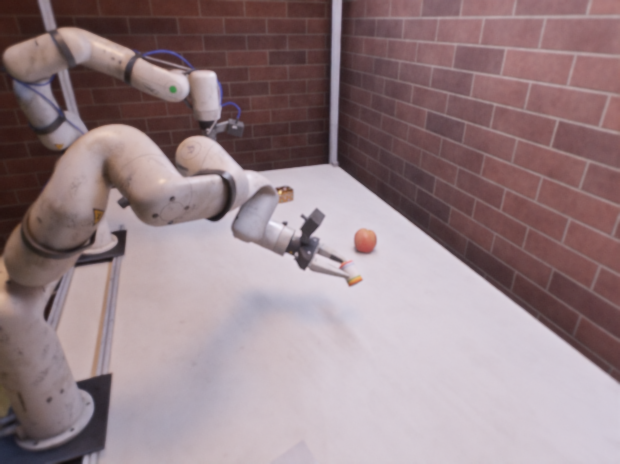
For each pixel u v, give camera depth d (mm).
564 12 940
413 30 1478
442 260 1305
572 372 890
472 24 1209
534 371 892
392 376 877
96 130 579
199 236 1439
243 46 2036
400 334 995
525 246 1154
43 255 558
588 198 956
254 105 2182
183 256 1316
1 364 618
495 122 1185
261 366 900
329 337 984
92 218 570
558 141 1006
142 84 1070
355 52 1919
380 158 1855
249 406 806
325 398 824
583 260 993
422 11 1414
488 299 1123
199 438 744
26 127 1852
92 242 602
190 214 603
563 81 969
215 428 762
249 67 2089
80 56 1001
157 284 1176
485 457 715
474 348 954
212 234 1453
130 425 767
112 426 764
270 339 976
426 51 1428
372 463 704
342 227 1509
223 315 1054
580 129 948
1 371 626
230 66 2054
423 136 1523
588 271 986
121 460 706
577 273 1014
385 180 1844
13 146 1865
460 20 1252
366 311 1073
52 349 663
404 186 1702
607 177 907
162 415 786
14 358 617
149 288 1158
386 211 1639
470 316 1057
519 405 812
